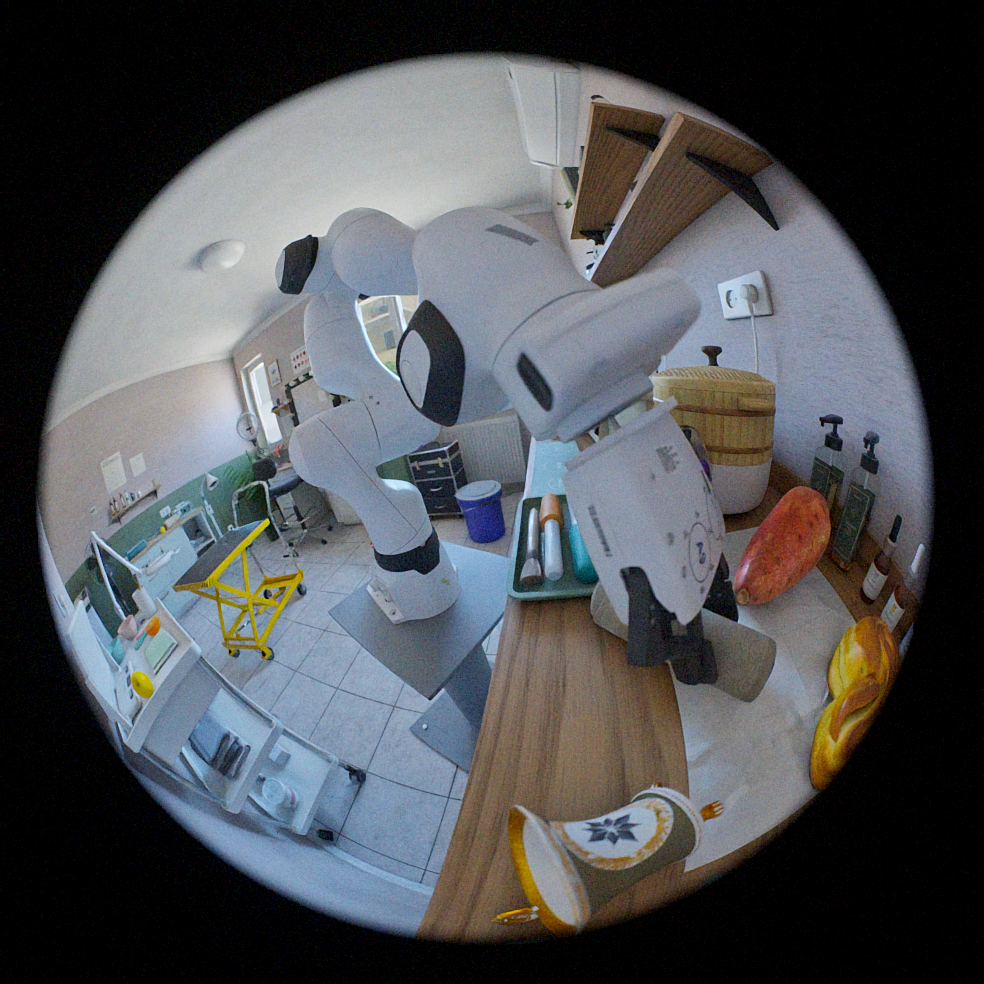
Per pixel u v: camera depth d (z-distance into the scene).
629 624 0.113
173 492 1.777
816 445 0.192
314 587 1.772
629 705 0.139
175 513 1.691
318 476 0.341
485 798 0.099
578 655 0.192
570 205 0.653
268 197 0.502
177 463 1.838
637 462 0.106
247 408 2.828
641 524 0.105
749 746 0.064
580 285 0.103
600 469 0.114
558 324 0.066
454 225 0.110
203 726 0.257
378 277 0.237
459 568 0.601
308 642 1.265
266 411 2.934
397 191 0.990
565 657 0.194
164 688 0.163
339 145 0.362
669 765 0.087
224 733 0.270
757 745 0.060
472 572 0.580
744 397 0.205
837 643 0.067
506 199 1.312
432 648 0.410
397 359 0.200
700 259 0.316
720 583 0.144
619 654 0.181
